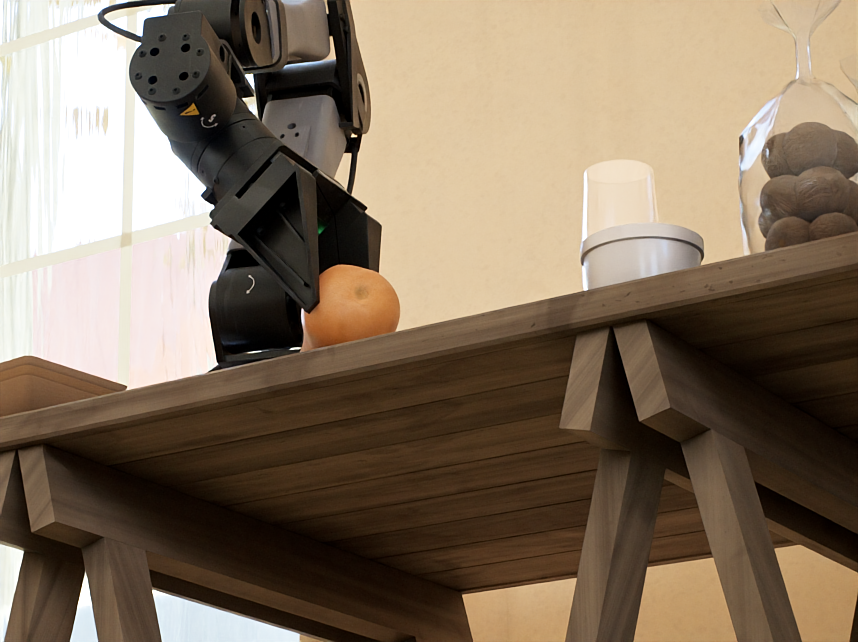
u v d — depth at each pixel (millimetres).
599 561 1505
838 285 1416
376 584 2028
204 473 1789
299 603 1925
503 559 2039
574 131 2320
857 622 1835
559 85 2342
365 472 1788
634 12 2315
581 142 2313
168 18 1746
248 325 1881
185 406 1635
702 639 2122
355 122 2056
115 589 1715
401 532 1953
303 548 1953
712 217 2215
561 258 2294
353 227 1798
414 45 2444
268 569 1896
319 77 2058
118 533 1745
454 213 2371
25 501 1735
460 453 1741
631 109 2292
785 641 1445
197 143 1788
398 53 2452
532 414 1653
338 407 1637
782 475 1577
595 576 1504
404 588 2066
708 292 1434
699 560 2141
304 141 2007
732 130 2223
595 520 1513
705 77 2254
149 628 1730
